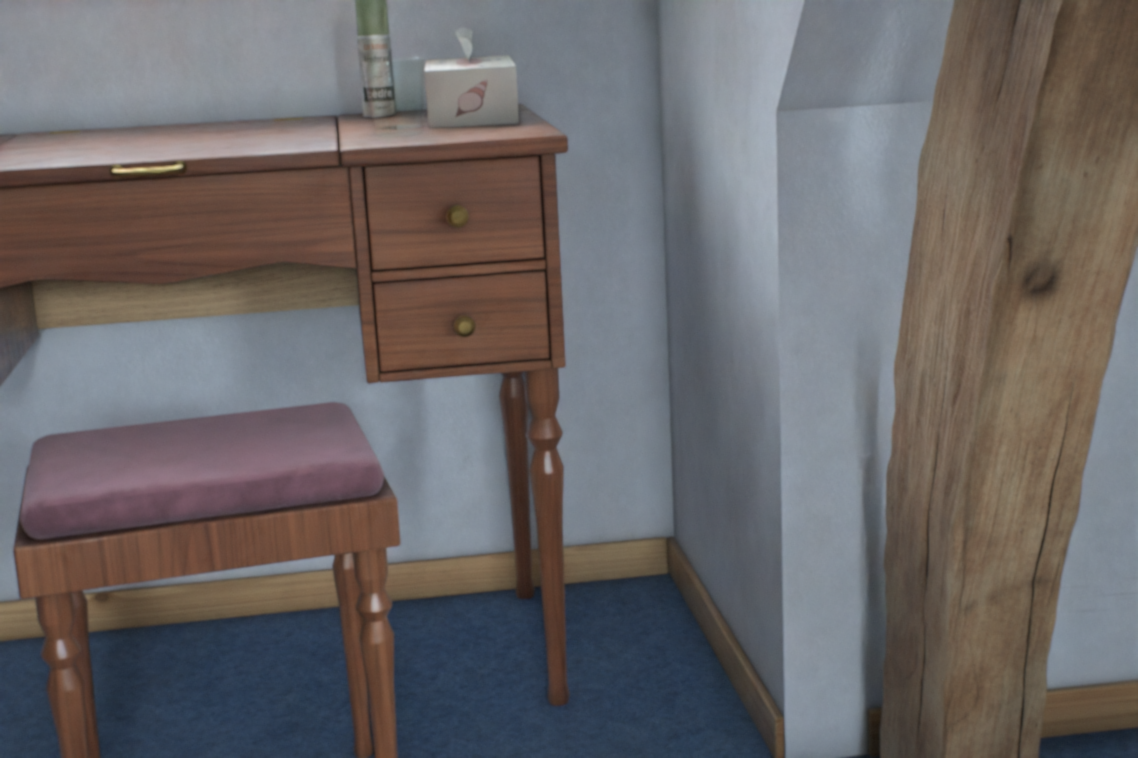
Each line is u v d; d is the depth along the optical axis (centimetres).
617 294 244.7
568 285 243.2
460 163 192.4
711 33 202.6
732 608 217.8
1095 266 134.2
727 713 208.9
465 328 193.9
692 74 215.2
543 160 193.8
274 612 247.8
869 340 183.9
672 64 227.4
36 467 172.3
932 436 154.0
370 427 244.1
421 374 198.0
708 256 214.6
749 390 198.2
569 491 251.3
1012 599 153.3
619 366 247.5
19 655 237.6
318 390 241.5
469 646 232.9
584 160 238.9
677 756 198.5
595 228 241.7
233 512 166.0
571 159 238.6
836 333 183.2
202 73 228.0
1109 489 193.0
